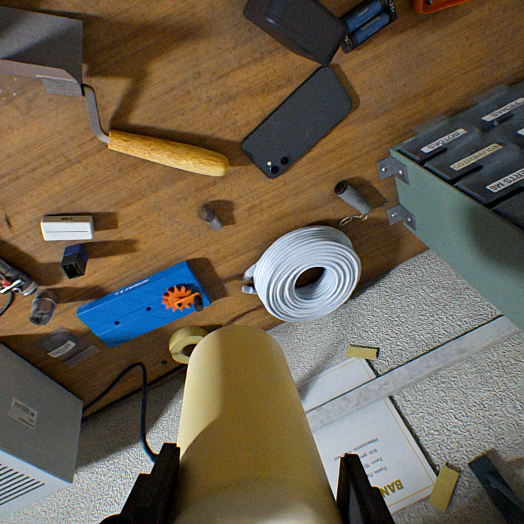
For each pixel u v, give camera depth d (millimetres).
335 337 650
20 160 430
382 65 481
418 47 481
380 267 696
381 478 473
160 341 650
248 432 160
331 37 348
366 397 540
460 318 590
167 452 154
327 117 493
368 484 145
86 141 437
